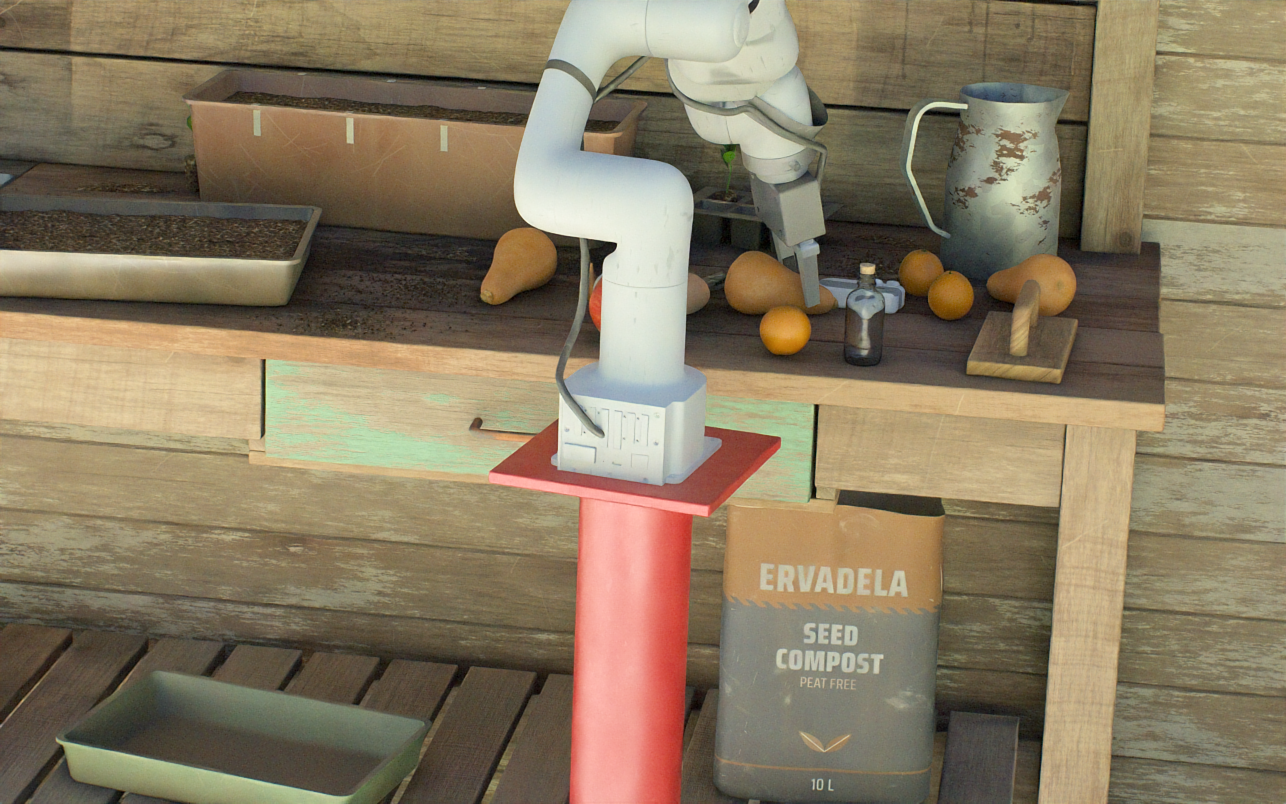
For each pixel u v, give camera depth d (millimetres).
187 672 3882
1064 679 3213
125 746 3658
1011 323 3178
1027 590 3865
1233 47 3665
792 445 3202
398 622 3995
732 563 3525
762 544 3509
